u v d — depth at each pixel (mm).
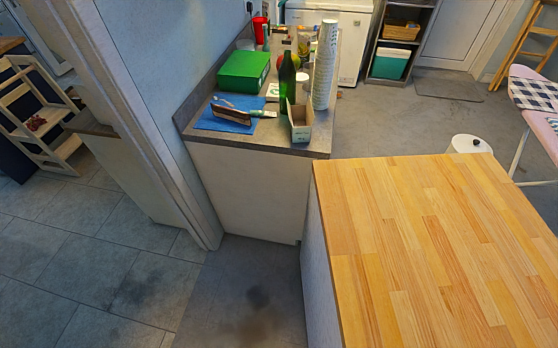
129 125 739
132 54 648
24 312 1316
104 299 1374
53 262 1515
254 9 1547
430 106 2521
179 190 1019
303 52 1170
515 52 2369
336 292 541
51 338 1236
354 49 2394
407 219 654
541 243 594
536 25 2268
